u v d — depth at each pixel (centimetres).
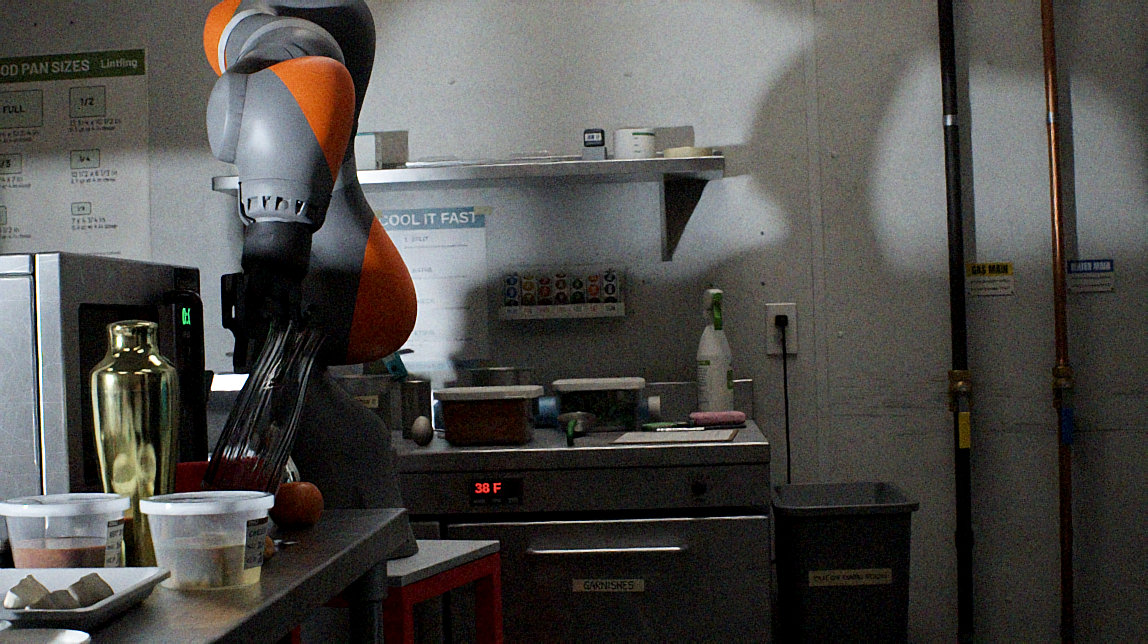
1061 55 395.2
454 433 337.5
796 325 398.5
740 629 323.4
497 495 326.4
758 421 399.4
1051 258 395.2
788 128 399.3
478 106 404.0
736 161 400.1
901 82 397.7
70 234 410.0
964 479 389.2
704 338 378.8
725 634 323.6
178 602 147.2
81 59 410.1
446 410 337.6
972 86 396.6
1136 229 393.9
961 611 389.5
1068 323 394.9
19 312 170.1
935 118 397.1
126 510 167.3
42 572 150.2
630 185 401.6
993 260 396.1
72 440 171.2
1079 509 394.5
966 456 389.3
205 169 408.2
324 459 248.4
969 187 396.5
